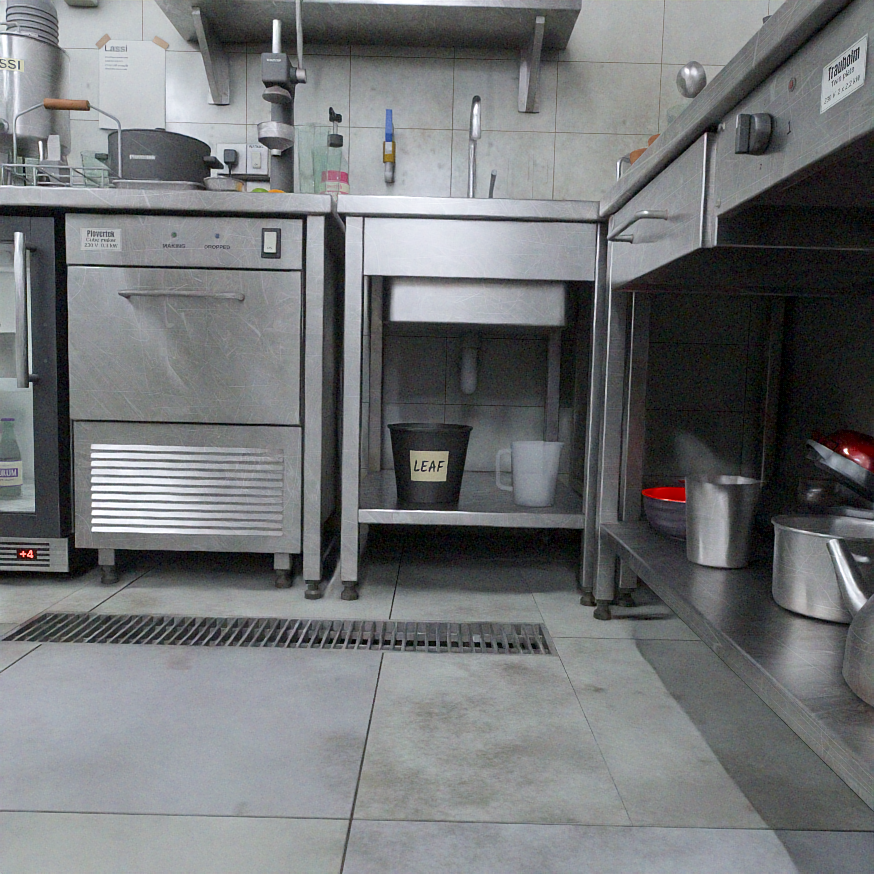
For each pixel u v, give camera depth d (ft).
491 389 7.444
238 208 5.048
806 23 2.221
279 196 5.041
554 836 2.654
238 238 5.177
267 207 5.047
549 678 4.045
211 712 3.544
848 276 4.206
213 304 5.218
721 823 2.758
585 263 5.144
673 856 2.560
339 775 3.020
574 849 2.584
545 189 7.278
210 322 5.228
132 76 7.182
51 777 2.952
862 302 6.017
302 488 5.427
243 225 5.170
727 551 3.820
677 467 7.511
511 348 7.409
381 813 2.767
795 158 2.377
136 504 5.397
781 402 7.382
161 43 7.152
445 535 7.573
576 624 4.942
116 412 5.280
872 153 2.265
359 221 5.106
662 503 4.434
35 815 2.701
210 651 4.308
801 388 6.985
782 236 3.146
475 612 5.139
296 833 2.634
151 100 7.196
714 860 2.544
